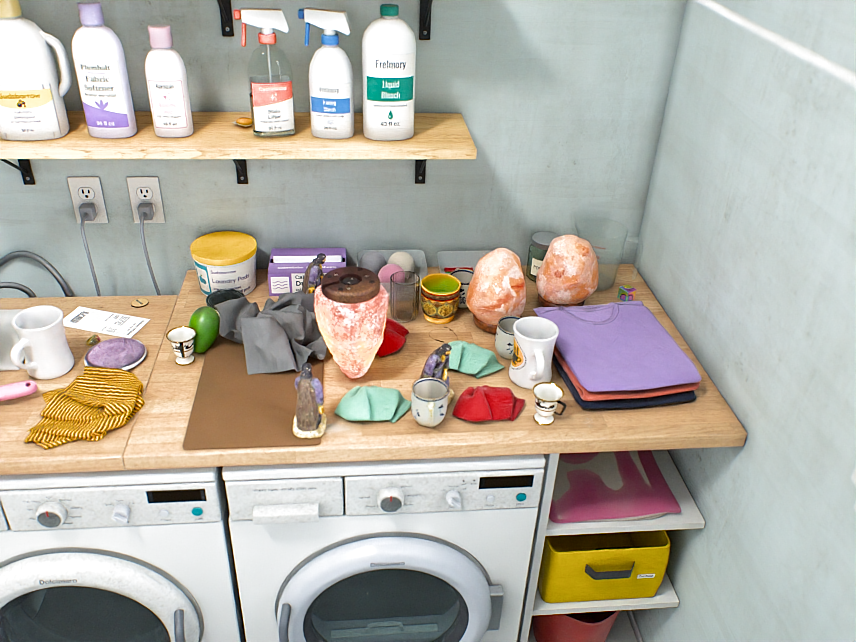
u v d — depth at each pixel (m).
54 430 1.358
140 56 1.623
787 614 1.329
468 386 1.536
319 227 1.874
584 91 1.756
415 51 1.511
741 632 1.490
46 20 1.569
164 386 1.500
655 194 1.862
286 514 1.416
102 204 1.785
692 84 1.651
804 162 1.253
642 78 1.753
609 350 1.573
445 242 1.929
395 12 1.465
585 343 1.588
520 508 1.509
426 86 1.715
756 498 1.424
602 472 1.729
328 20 1.465
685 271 1.705
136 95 1.665
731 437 1.446
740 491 1.482
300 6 1.601
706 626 1.638
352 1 1.606
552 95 1.754
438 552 1.510
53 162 1.726
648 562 1.698
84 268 1.872
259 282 1.857
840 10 1.154
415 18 1.636
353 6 1.611
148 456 1.335
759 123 1.386
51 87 1.469
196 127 1.603
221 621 1.603
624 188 1.897
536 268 1.876
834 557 1.196
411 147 1.549
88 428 1.360
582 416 1.470
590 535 1.920
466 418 1.431
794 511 1.302
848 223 1.145
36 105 1.467
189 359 1.566
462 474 1.440
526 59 1.705
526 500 1.492
